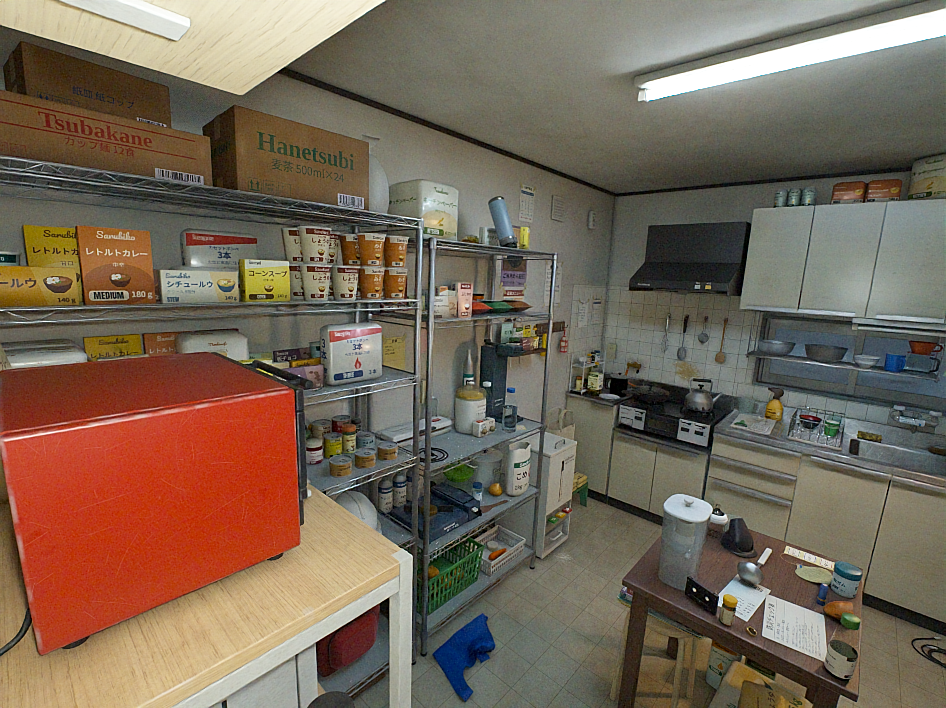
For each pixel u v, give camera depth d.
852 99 1.553
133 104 1.000
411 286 2.085
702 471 2.755
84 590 0.379
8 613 0.424
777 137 1.995
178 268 1.097
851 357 2.651
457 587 2.155
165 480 0.414
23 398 0.422
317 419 1.824
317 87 1.609
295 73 1.532
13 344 0.970
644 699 1.728
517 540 2.583
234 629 0.422
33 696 0.343
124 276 0.960
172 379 0.518
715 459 2.664
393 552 0.552
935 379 2.167
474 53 1.366
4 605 0.433
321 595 0.473
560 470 2.565
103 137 0.907
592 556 2.640
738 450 2.602
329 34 0.206
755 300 2.610
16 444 0.333
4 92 0.788
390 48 1.354
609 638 2.028
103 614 0.392
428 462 1.728
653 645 1.995
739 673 1.628
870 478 2.196
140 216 1.282
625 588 1.673
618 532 2.906
